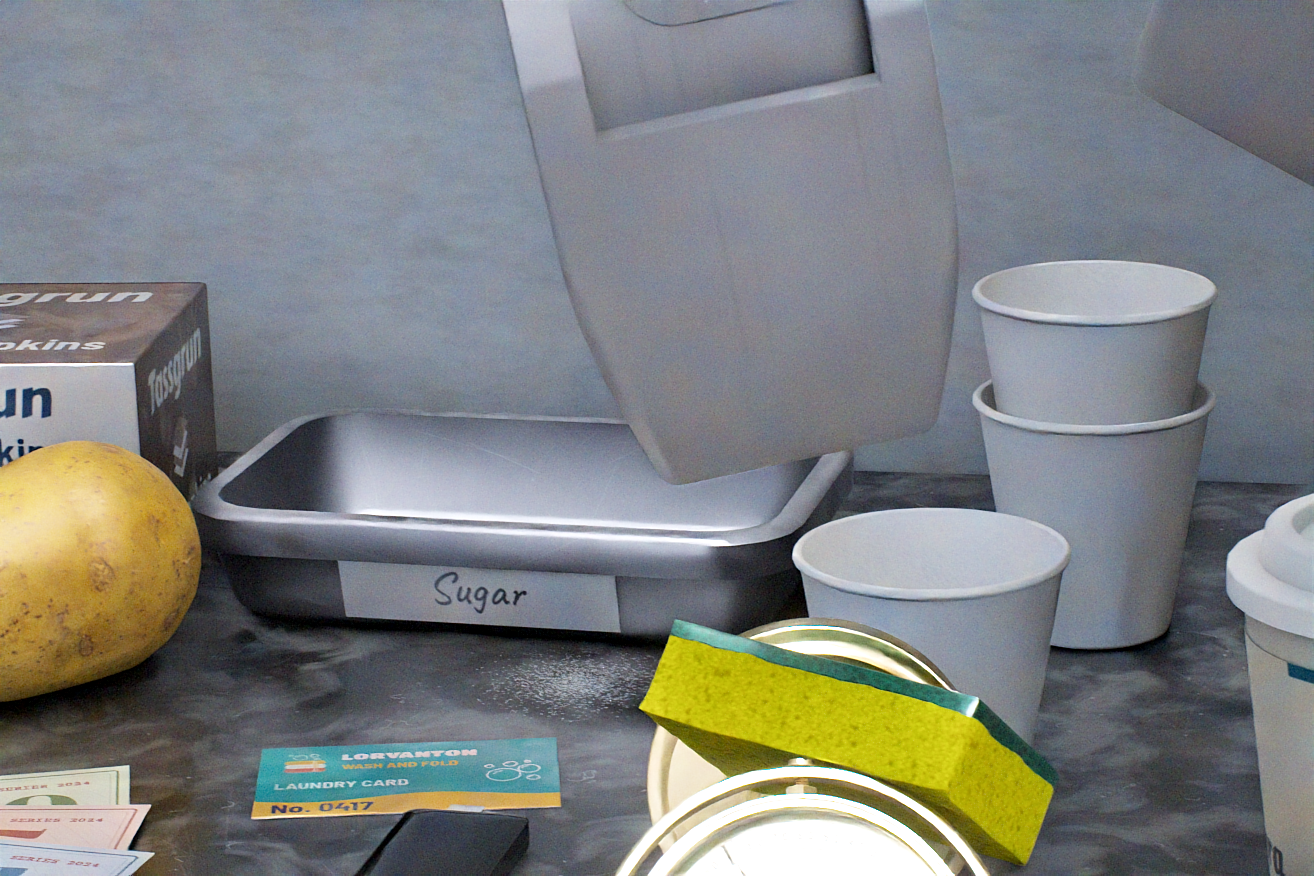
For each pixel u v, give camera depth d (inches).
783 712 32.28
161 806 40.27
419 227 52.63
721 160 29.00
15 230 53.89
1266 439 51.01
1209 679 43.29
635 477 48.94
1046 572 37.84
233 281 53.43
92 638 43.01
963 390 51.69
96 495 43.05
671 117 29.01
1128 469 43.32
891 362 30.13
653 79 28.79
